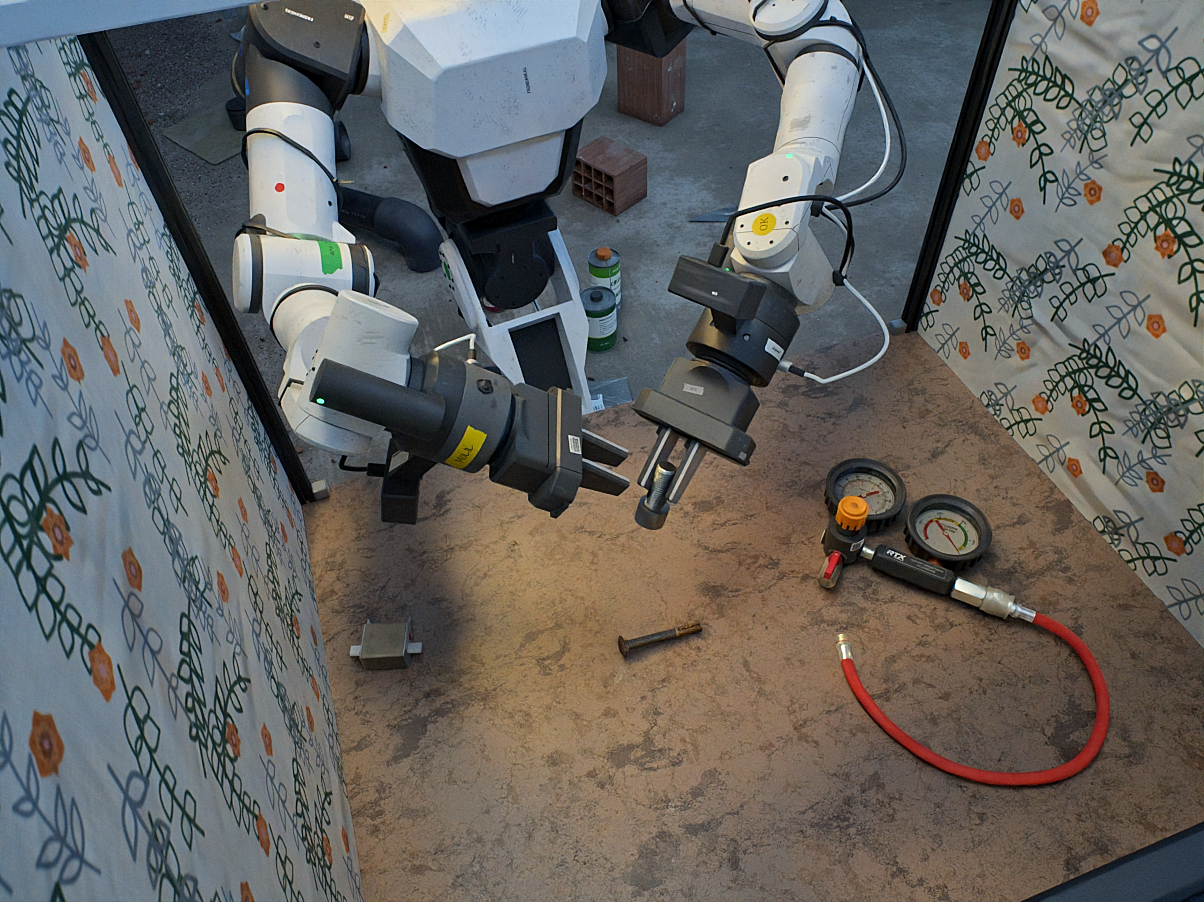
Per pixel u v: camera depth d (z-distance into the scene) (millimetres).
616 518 1135
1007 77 1029
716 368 810
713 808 891
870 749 925
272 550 892
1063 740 923
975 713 946
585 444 802
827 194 870
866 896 833
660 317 2528
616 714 961
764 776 911
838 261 2666
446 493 1173
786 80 889
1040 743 922
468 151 1046
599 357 2427
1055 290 1050
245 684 649
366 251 913
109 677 418
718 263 732
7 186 469
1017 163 1051
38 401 429
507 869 861
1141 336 949
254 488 892
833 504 1102
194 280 888
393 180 3055
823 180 829
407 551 1113
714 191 2937
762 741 935
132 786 409
